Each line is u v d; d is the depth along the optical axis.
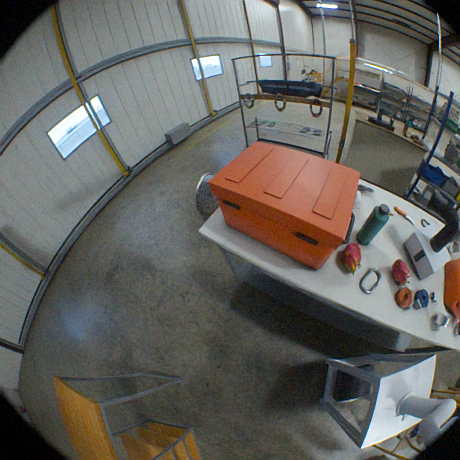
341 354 0.958
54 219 1.812
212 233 0.756
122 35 1.110
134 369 1.053
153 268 1.737
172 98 2.945
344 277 0.540
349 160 1.901
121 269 1.787
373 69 2.992
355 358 0.814
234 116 4.207
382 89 3.214
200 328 1.305
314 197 0.459
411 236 0.483
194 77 3.032
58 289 1.696
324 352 1.010
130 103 2.251
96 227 2.390
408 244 0.506
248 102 5.091
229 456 0.445
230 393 0.918
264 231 0.594
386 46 3.595
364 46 4.830
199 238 1.884
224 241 0.722
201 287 1.541
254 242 0.696
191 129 3.814
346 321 0.943
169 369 1.075
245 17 2.580
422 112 2.728
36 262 1.520
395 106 3.507
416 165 1.213
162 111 2.939
